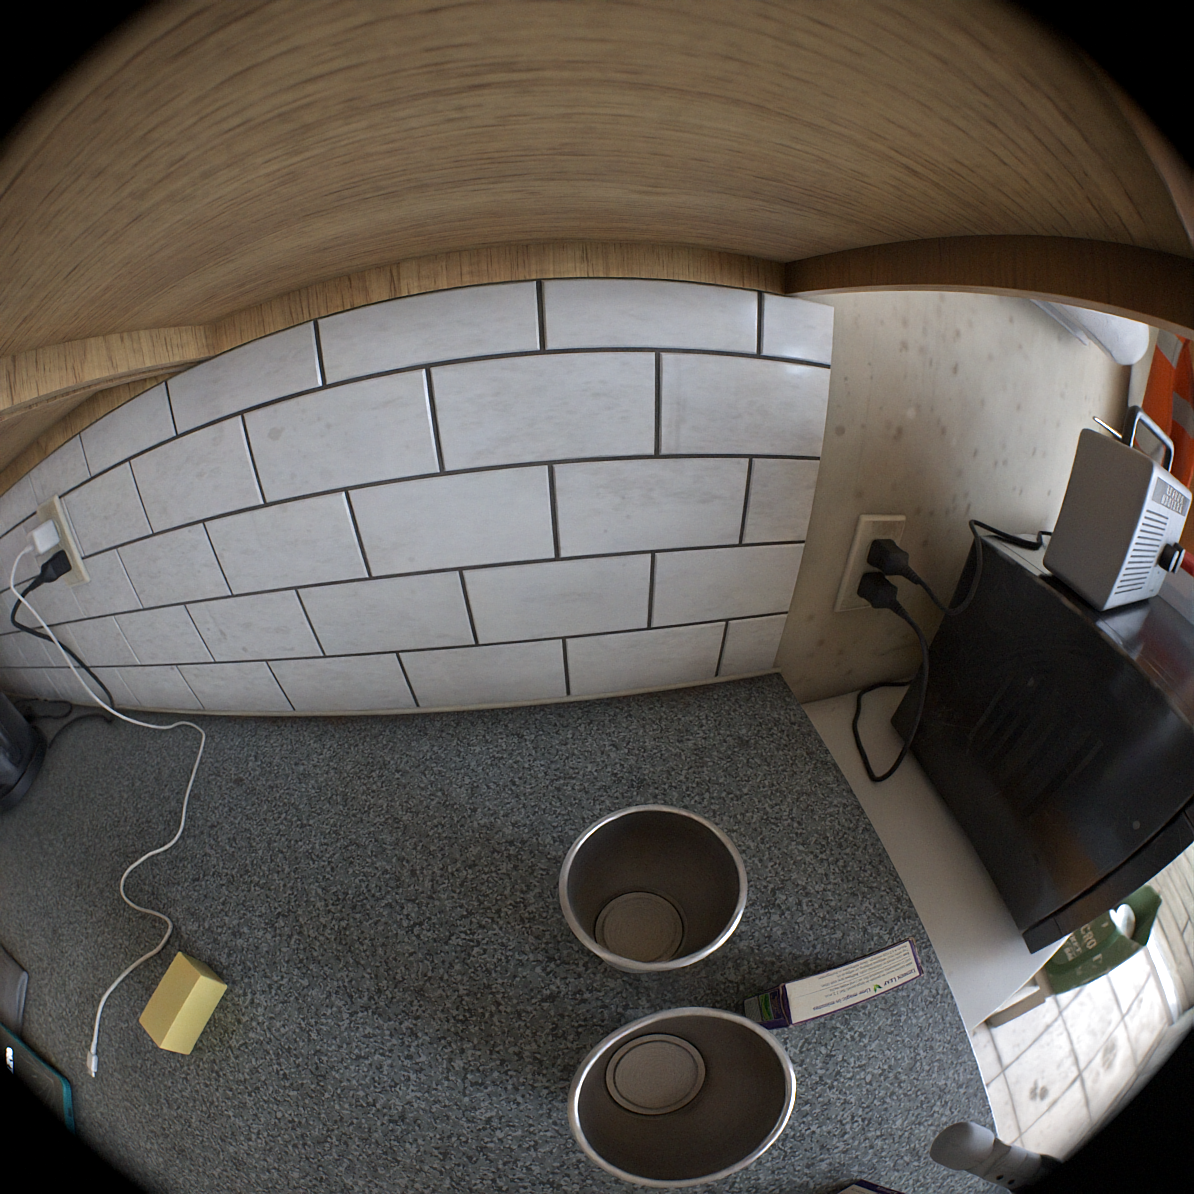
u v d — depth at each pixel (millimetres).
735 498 320
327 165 66
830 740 431
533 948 215
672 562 346
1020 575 235
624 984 192
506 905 242
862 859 242
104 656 316
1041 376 265
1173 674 93
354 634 347
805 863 251
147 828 232
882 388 282
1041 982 283
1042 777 195
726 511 326
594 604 359
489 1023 167
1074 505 179
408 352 234
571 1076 137
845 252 160
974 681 292
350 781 327
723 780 326
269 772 324
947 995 125
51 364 65
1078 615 175
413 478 284
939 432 306
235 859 238
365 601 331
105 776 264
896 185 70
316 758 346
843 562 377
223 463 246
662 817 200
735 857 170
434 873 261
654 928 224
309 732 373
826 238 148
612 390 267
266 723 378
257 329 200
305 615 332
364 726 385
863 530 353
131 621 300
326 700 387
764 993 147
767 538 343
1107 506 145
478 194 119
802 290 212
